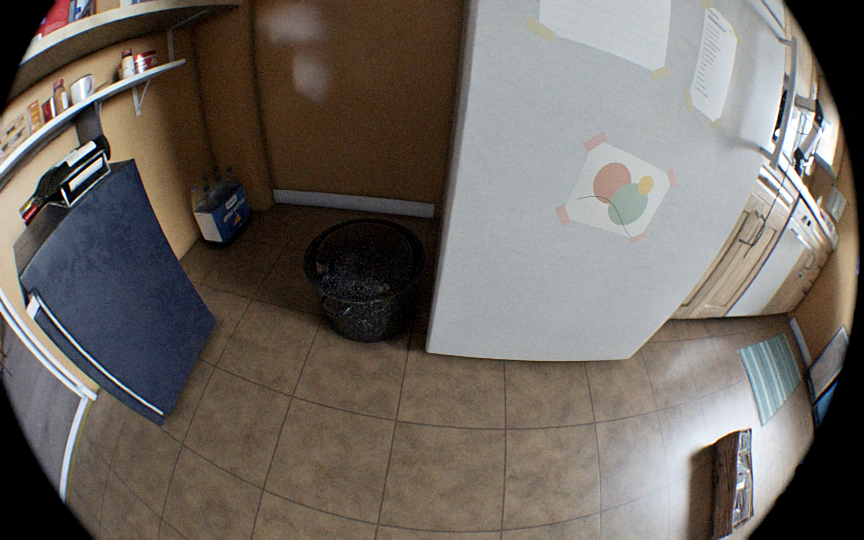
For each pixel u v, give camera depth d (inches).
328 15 31.71
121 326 14.74
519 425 25.55
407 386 29.19
